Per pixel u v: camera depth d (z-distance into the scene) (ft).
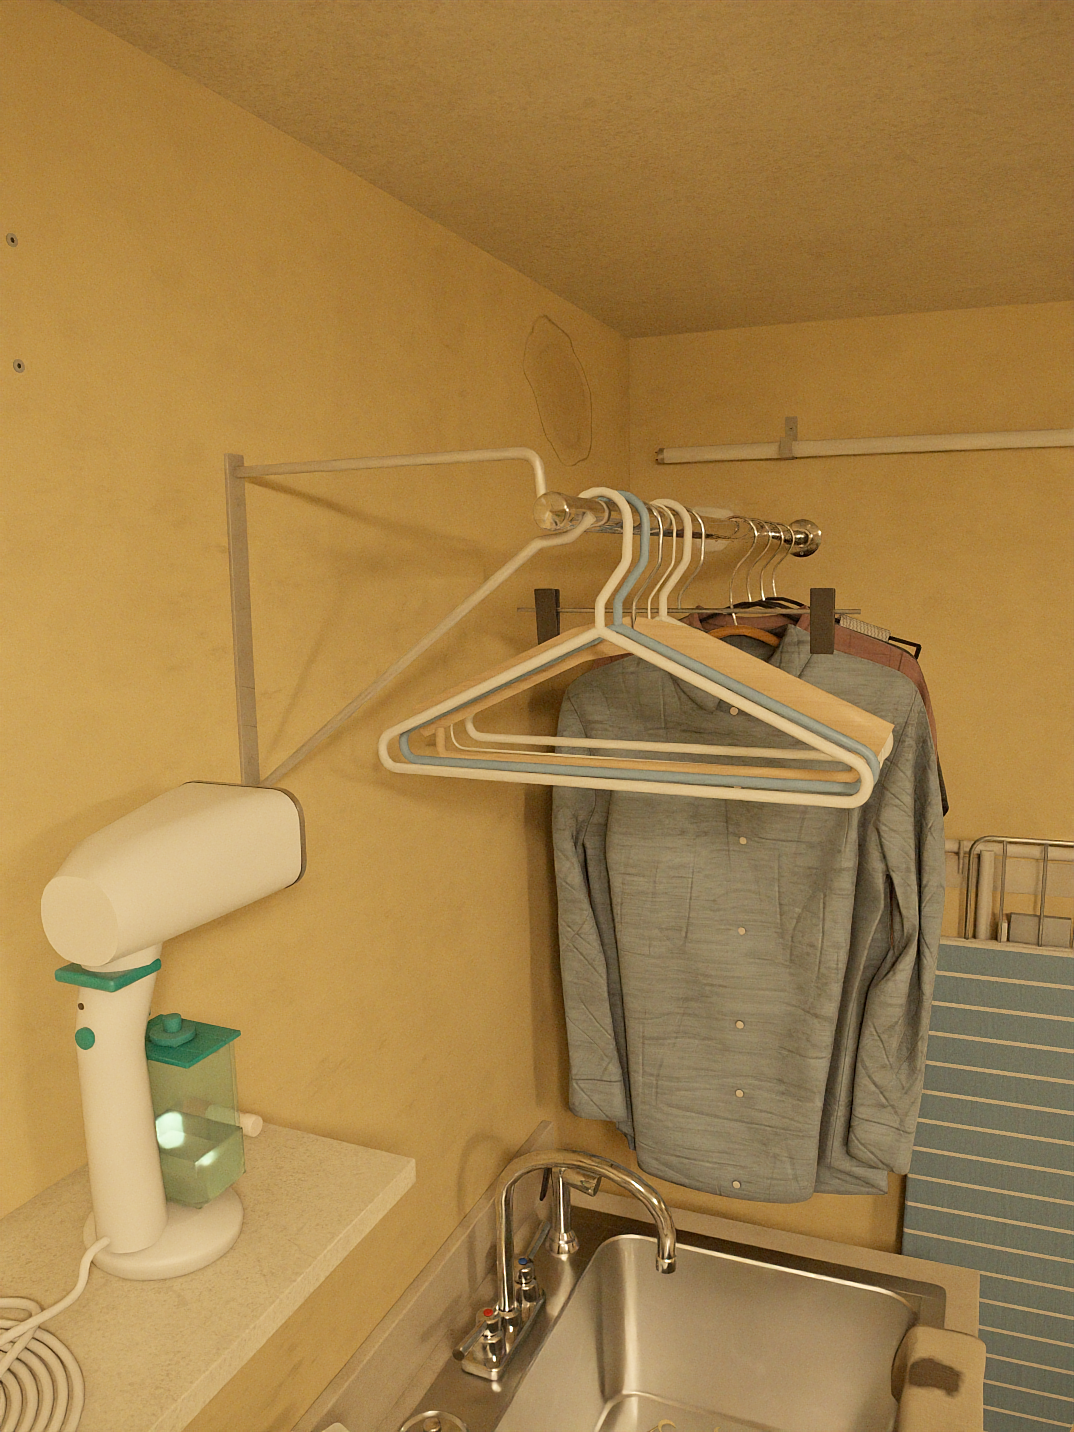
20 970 2.279
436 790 4.048
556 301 4.943
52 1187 2.360
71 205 2.304
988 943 5.415
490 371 4.323
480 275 4.199
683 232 4.010
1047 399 5.161
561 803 4.570
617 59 2.584
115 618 2.500
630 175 3.398
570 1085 4.797
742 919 4.430
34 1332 1.850
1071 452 5.153
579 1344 4.460
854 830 4.091
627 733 4.485
